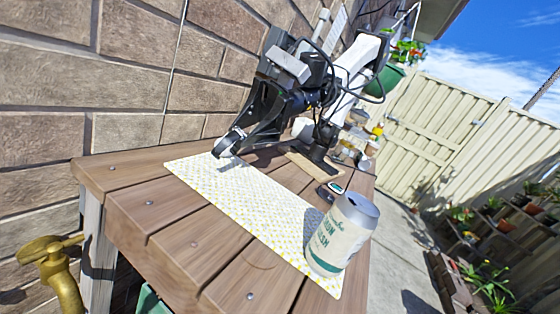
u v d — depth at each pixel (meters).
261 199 0.419
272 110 0.364
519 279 1.992
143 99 0.367
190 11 0.359
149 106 0.384
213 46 0.434
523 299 1.519
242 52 0.521
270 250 0.320
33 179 0.295
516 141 2.408
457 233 2.254
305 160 0.708
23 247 0.326
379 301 1.315
